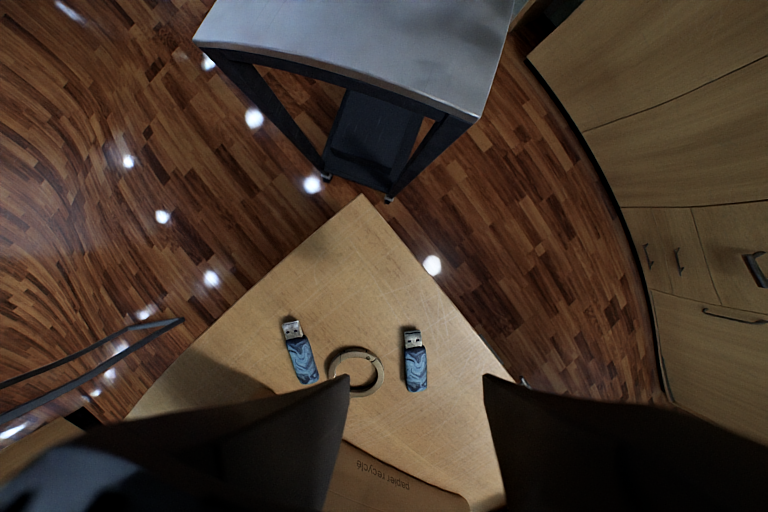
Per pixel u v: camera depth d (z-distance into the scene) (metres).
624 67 0.532
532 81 0.983
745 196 0.485
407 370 0.167
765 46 0.382
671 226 0.723
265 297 0.164
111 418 1.249
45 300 1.085
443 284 1.120
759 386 0.782
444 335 0.172
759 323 0.625
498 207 1.072
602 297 1.159
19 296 1.076
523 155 1.038
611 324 1.190
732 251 0.563
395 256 0.162
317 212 1.057
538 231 1.093
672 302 0.894
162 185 1.015
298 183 1.036
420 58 0.186
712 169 0.495
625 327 1.200
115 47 0.866
